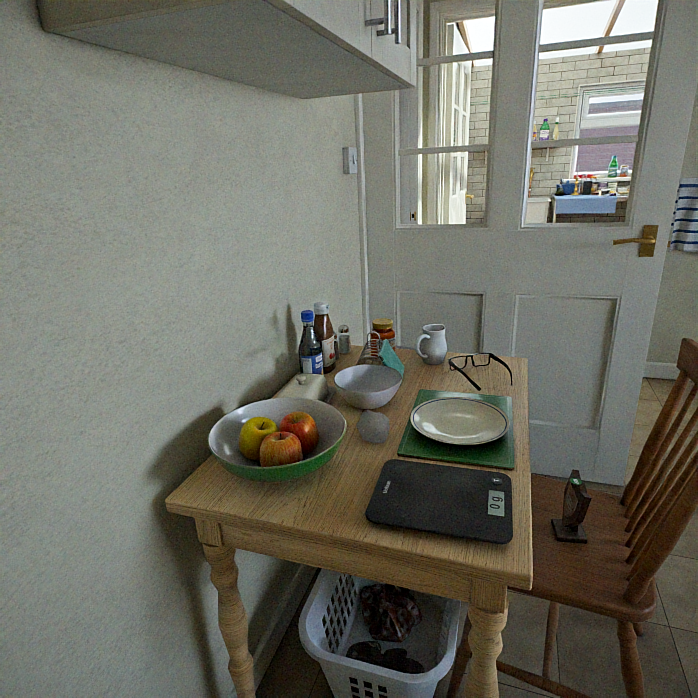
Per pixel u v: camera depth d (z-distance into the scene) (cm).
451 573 68.6
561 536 109.4
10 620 61.3
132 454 79.6
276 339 125.9
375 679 106.9
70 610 70.0
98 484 73.3
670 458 102.2
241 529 84.9
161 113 80.2
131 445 79.2
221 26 61.6
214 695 109.5
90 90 66.9
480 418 101.8
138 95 75.2
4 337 58.0
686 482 91.8
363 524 75.2
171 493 84.9
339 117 157.0
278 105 117.9
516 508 76.9
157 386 84.1
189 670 99.5
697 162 247.3
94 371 71.0
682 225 252.9
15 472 60.6
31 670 64.7
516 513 75.9
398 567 76.2
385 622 136.9
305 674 129.5
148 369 81.7
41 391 63.1
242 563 117.3
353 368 118.9
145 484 83.0
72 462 68.5
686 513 81.6
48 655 67.1
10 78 56.5
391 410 109.5
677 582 151.5
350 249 177.0
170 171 83.3
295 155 128.6
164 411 86.3
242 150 104.2
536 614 143.2
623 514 117.1
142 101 76.1
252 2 53.4
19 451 60.9
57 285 64.2
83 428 69.9
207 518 81.3
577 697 105.4
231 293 104.2
